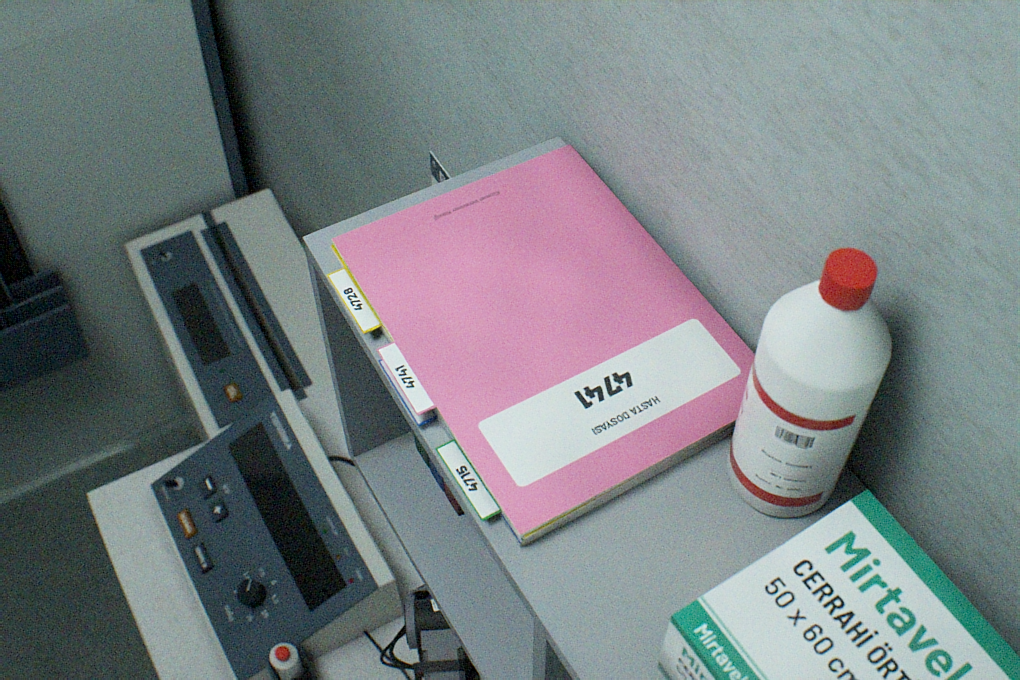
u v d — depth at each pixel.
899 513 0.799
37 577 2.473
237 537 1.699
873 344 0.683
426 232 0.948
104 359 2.496
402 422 1.203
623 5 0.881
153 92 2.124
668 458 0.813
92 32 1.960
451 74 1.269
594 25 0.934
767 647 0.639
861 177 0.702
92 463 2.712
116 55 2.021
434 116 1.373
